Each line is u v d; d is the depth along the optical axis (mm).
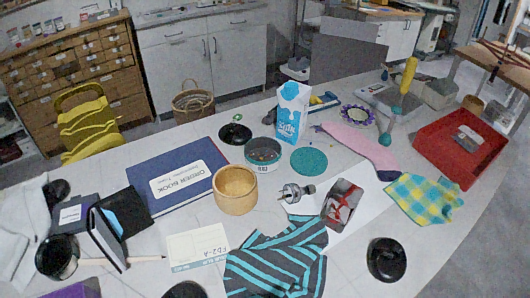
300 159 550
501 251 1144
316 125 648
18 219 349
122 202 375
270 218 446
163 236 408
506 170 521
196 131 632
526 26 4042
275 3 2468
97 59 1560
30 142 1629
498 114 1936
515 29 4327
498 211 1383
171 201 449
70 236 384
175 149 557
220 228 426
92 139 923
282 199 460
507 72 1201
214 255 386
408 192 480
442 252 373
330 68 1665
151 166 515
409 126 663
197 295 315
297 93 516
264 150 562
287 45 2881
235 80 2269
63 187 447
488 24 5285
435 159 534
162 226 424
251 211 457
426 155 557
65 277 314
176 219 437
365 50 1508
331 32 2037
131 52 1678
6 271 283
